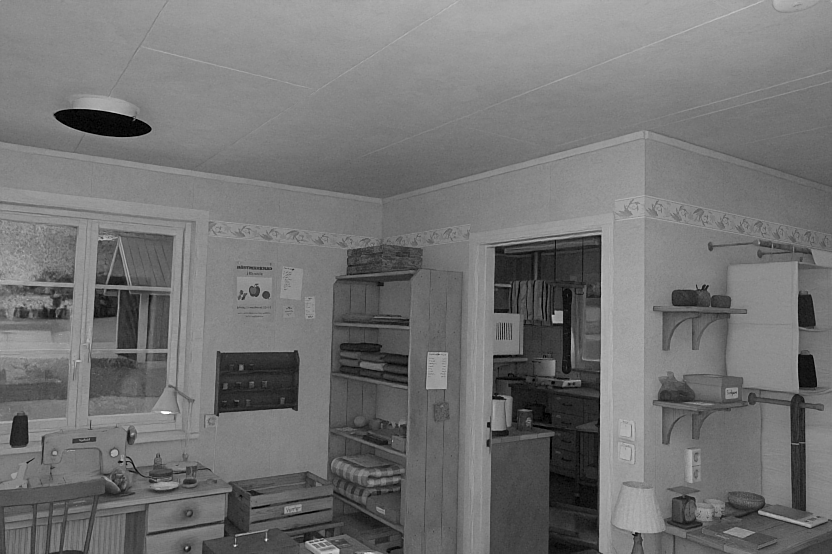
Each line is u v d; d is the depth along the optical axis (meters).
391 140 2.904
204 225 3.658
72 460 3.241
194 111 2.556
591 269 7.005
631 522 2.364
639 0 1.582
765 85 2.121
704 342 2.848
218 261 3.706
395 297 4.166
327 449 4.064
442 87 2.217
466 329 3.543
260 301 3.841
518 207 3.253
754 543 2.289
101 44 1.931
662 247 2.692
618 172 2.750
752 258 3.114
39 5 1.691
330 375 4.076
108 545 3.241
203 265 3.646
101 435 2.978
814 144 2.791
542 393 7.370
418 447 3.347
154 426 3.566
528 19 1.698
